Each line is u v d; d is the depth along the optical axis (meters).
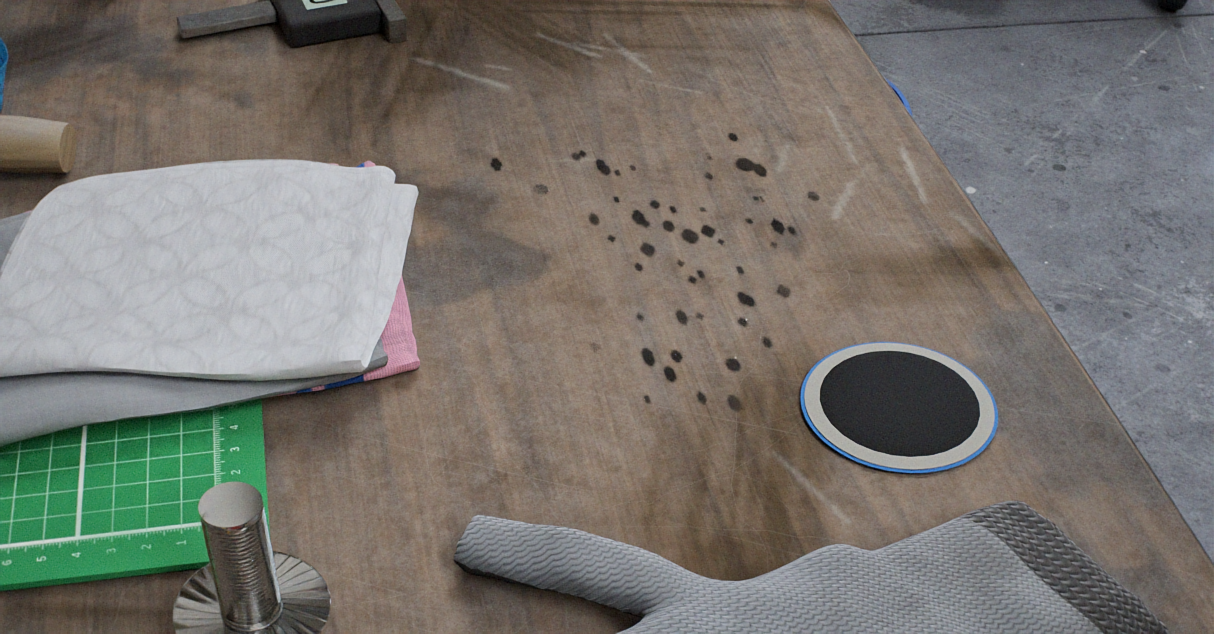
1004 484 0.460
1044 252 2.045
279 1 0.670
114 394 0.455
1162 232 2.092
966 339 0.515
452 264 0.541
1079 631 0.388
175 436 0.463
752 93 0.640
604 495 0.453
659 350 0.506
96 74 0.643
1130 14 2.622
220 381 0.468
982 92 2.381
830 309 0.526
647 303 0.526
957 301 0.531
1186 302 1.967
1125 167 2.222
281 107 0.623
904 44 2.497
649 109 0.627
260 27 0.677
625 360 0.502
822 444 0.473
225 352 0.471
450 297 0.526
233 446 0.460
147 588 0.418
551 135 0.609
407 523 0.442
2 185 0.574
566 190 0.579
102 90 0.632
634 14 0.693
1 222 0.542
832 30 0.687
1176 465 1.722
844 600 0.391
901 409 0.479
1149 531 0.445
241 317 0.488
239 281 0.503
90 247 0.516
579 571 0.408
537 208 0.569
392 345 0.495
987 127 2.297
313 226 0.532
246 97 0.629
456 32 0.676
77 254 0.513
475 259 0.543
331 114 0.619
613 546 0.413
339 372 0.466
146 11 0.689
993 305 0.530
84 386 0.456
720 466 0.464
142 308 0.491
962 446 0.470
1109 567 0.434
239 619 0.387
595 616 0.416
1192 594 0.426
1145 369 1.856
